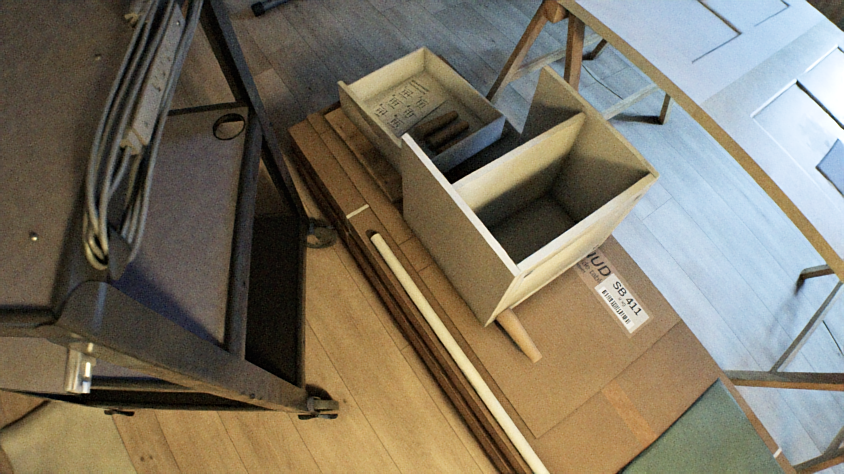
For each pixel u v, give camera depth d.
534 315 1.106
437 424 1.235
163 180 0.817
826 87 0.844
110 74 0.418
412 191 1.034
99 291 0.351
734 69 0.851
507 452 1.007
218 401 1.090
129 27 0.452
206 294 0.716
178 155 0.841
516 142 1.334
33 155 0.378
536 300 1.122
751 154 0.751
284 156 1.646
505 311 1.041
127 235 0.381
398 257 1.190
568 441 0.974
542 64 1.531
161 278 0.730
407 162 0.958
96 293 0.347
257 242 1.281
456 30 1.921
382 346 1.338
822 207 0.697
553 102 1.024
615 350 1.057
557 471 0.946
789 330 1.290
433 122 1.298
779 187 0.719
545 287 1.136
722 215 1.491
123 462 1.183
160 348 0.443
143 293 0.719
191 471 1.182
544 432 0.982
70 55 0.439
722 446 0.934
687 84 0.828
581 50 1.125
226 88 1.813
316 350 1.338
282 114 1.735
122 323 0.378
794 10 0.966
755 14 0.955
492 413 0.997
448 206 0.882
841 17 1.656
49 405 1.230
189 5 0.533
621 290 1.124
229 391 0.642
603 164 0.982
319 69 1.836
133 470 1.175
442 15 1.970
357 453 1.206
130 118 0.399
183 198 0.798
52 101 0.408
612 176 0.975
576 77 1.188
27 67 0.438
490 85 1.770
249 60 1.882
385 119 1.350
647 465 0.930
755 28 0.920
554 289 1.133
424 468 1.183
